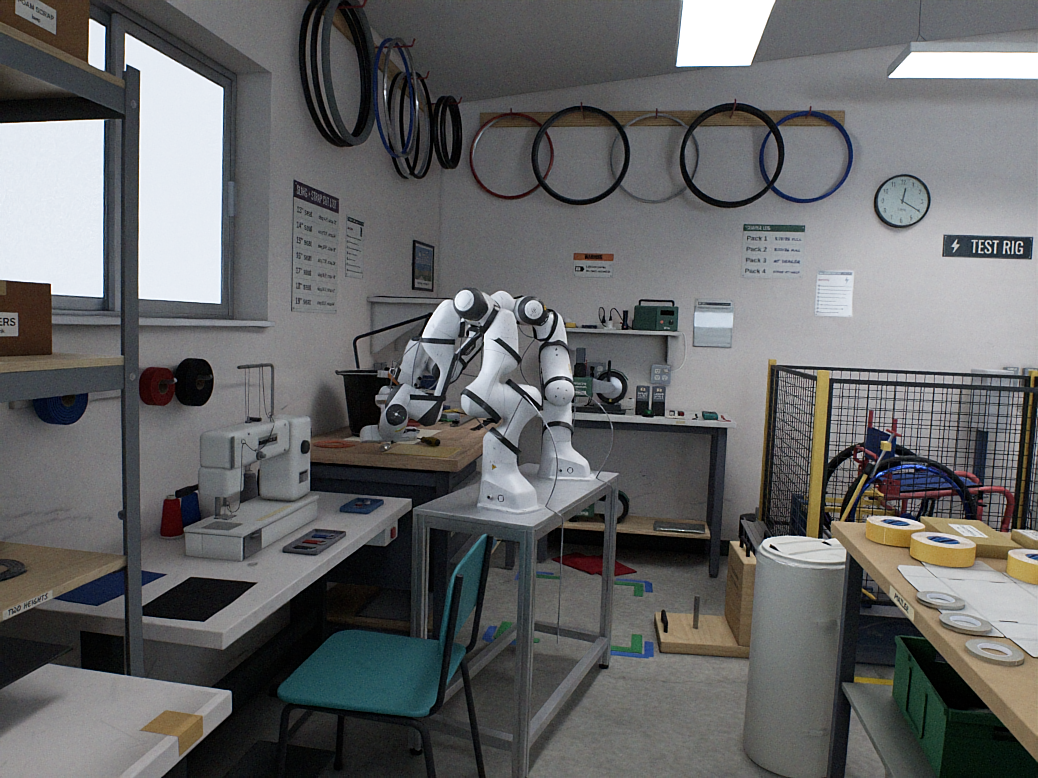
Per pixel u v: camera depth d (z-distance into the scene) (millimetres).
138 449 1394
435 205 4658
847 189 4339
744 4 2733
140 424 2004
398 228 3998
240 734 2419
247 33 2422
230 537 1867
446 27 3551
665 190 4515
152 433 2056
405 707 1777
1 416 1552
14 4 1123
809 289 4417
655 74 4454
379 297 3588
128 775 750
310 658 2016
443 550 2711
